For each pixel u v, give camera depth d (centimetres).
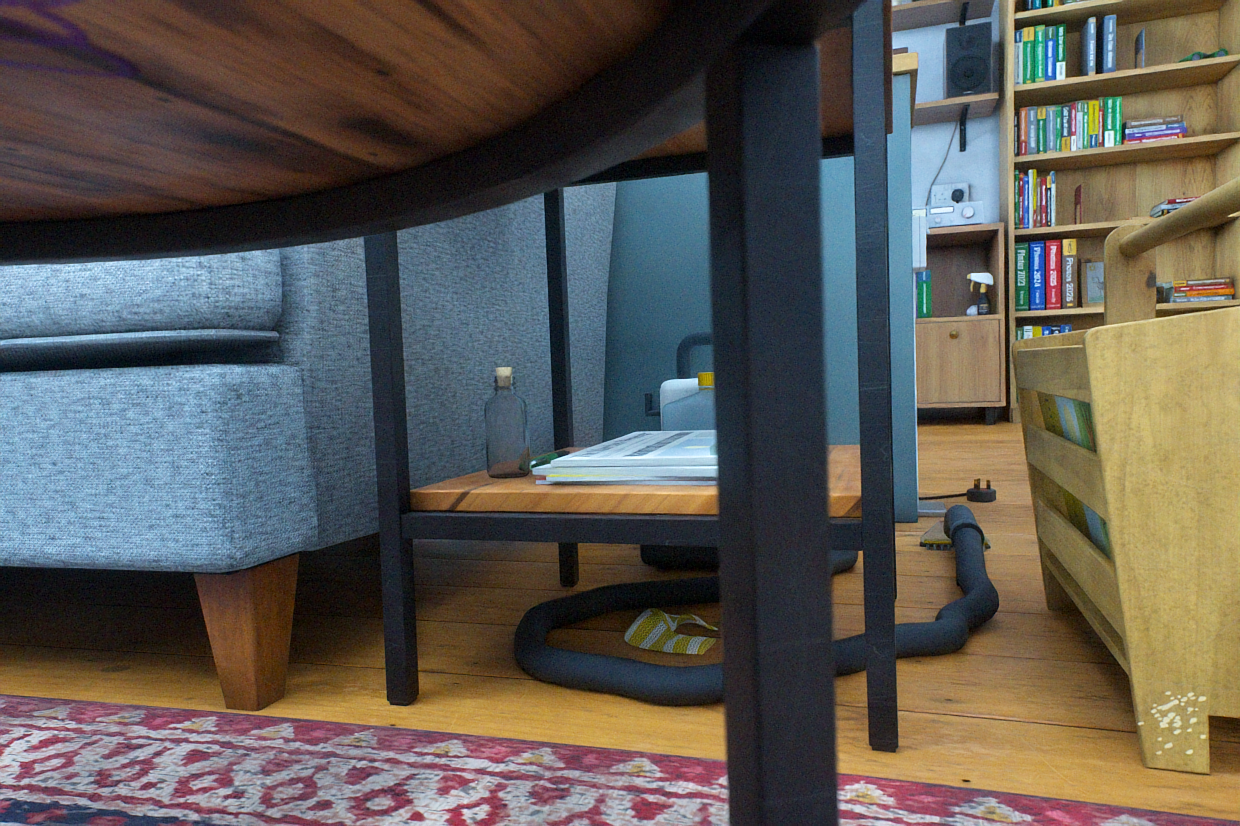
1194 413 55.3
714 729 65.1
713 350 20.2
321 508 78.7
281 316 76.3
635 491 66.8
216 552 69.1
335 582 116.5
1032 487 92.1
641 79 23.3
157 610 106.2
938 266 375.1
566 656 74.2
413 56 24.1
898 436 143.2
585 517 66.3
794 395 18.9
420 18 21.6
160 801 56.4
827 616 19.3
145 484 70.6
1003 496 167.1
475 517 69.0
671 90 21.7
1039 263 339.7
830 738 19.4
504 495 69.9
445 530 69.9
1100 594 64.2
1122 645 63.5
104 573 129.4
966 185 369.5
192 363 79.6
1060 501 91.4
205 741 65.3
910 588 102.8
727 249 19.1
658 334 155.2
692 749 61.9
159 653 89.5
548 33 22.8
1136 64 338.7
